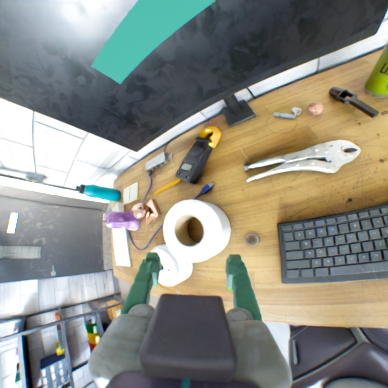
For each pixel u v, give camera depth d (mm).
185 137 433
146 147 543
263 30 81
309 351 105
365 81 124
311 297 134
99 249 1644
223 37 95
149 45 100
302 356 106
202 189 331
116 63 114
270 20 69
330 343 90
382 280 78
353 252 110
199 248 246
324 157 179
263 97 286
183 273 266
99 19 61
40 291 867
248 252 233
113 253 559
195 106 210
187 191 370
